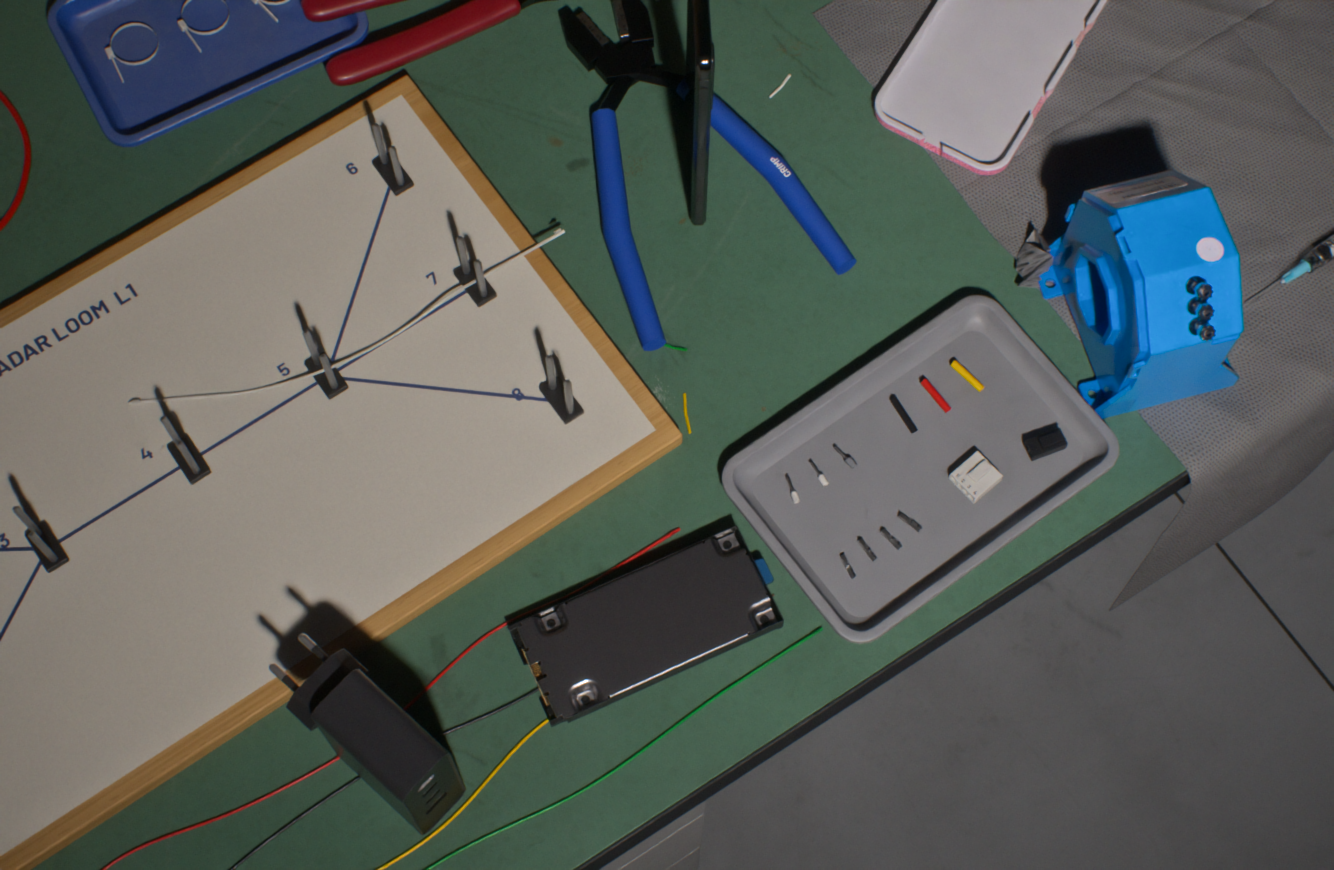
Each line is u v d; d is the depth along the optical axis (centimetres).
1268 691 169.2
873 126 103.2
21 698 90.1
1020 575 93.6
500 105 103.8
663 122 103.4
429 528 93.3
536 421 95.4
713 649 90.8
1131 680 169.6
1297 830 164.6
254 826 89.0
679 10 106.1
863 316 98.9
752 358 98.0
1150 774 166.4
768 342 98.4
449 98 104.0
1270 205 101.1
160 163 102.5
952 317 97.4
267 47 104.9
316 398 95.9
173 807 89.4
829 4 106.1
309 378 96.3
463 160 101.1
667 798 89.5
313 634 91.3
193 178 102.2
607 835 88.8
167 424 91.6
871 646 92.2
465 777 89.9
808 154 102.6
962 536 94.0
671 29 105.6
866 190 101.7
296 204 100.1
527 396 95.9
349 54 102.6
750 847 164.2
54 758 89.0
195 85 104.0
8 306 98.0
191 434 95.2
